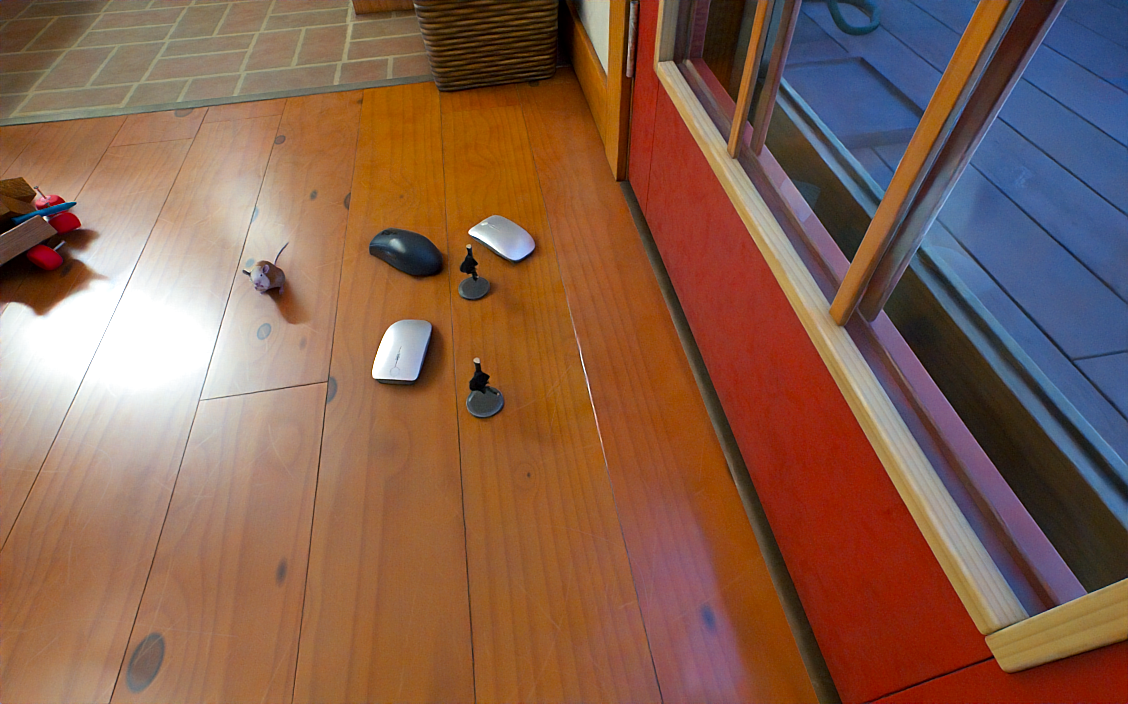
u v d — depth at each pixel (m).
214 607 0.564
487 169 1.030
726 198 0.577
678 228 0.747
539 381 0.729
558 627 0.544
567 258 0.873
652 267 0.854
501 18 1.118
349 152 1.082
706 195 0.631
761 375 0.556
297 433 0.690
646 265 0.858
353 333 0.790
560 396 0.713
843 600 0.459
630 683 0.512
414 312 0.811
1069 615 0.252
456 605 0.559
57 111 1.218
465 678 0.518
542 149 1.066
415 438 0.681
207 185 1.028
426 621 0.550
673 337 0.768
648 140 0.822
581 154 1.051
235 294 0.846
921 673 0.372
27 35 1.476
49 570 0.593
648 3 0.728
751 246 0.536
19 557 0.603
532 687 0.512
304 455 0.670
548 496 0.629
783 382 0.511
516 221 0.933
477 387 0.666
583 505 0.621
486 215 0.946
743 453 0.633
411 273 0.852
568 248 0.887
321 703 0.509
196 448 0.681
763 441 0.574
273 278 0.827
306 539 0.606
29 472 0.667
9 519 0.631
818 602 0.503
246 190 1.014
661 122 0.750
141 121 1.182
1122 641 0.238
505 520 0.613
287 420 0.702
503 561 0.585
